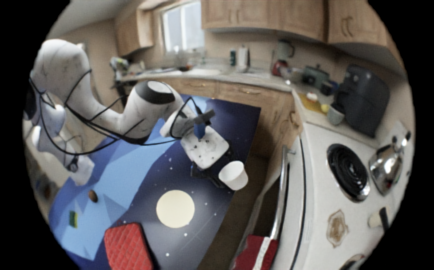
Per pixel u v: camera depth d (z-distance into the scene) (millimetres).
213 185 371
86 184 282
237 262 211
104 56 1322
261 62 1180
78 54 71
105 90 1656
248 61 1238
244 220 803
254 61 1208
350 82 305
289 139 647
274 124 975
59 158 156
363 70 190
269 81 788
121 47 1459
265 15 639
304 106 474
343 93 347
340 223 98
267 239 180
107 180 335
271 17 627
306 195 227
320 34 496
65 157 190
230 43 1192
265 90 835
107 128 199
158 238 215
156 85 234
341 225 93
